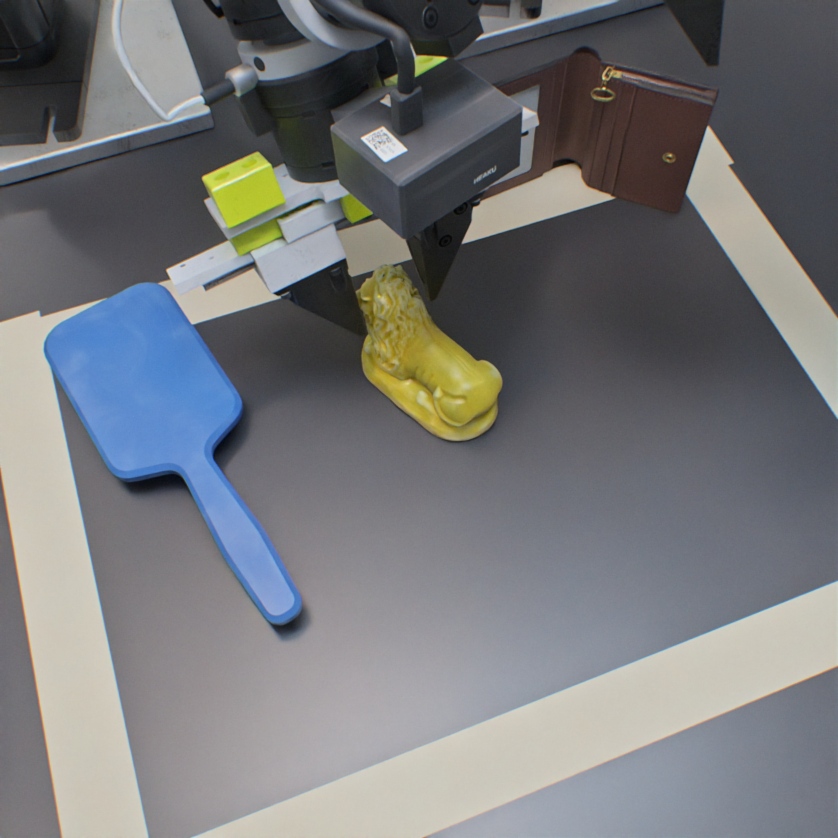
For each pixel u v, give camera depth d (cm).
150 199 63.0
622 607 49.1
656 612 48.9
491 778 45.1
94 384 52.8
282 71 39.8
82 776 45.4
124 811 44.6
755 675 47.3
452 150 35.9
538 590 49.6
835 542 50.7
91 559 50.8
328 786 45.0
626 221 61.5
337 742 46.0
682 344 56.9
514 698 46.9
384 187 36.1
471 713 46.6
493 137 37.0
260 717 46.6
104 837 44.1
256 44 41.5
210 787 45.1
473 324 57.8
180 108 39.6
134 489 52.7
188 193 63.2
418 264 51.0
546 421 54.5
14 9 61.3
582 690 47.1
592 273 59.5
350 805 44.6
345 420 54.7
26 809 44.7
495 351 56.8
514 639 48.4
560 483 52.6
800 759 45.4
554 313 58.1
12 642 48.6
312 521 51.7
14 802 44.9
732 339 57.0
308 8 35.3
